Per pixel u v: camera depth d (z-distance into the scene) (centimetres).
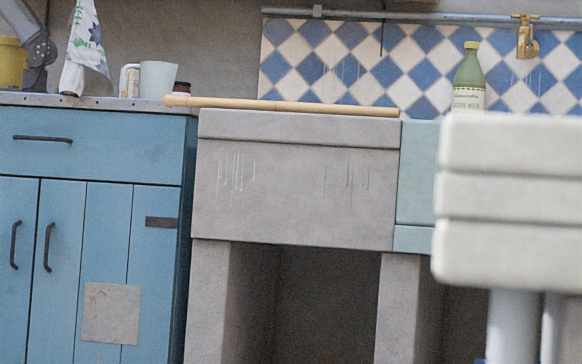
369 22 453.1
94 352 409.5
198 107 401.7
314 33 455.8
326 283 452.6
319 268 453.2
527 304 114.7
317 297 452.9
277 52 457.4
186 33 464.1
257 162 396.4
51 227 410.7
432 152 387.7
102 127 412.4
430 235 386.7
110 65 467.7
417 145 388.4
